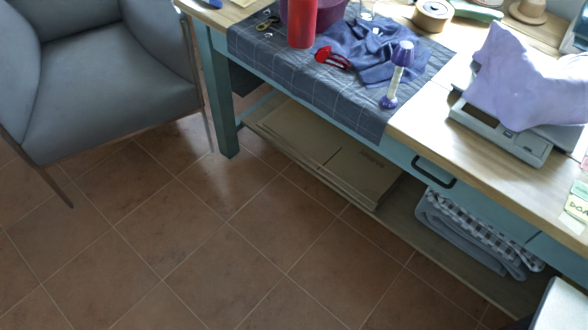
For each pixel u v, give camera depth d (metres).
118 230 1.494
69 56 1.374
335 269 1.433
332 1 0.956
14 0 1.340
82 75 1.319
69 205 1.519
